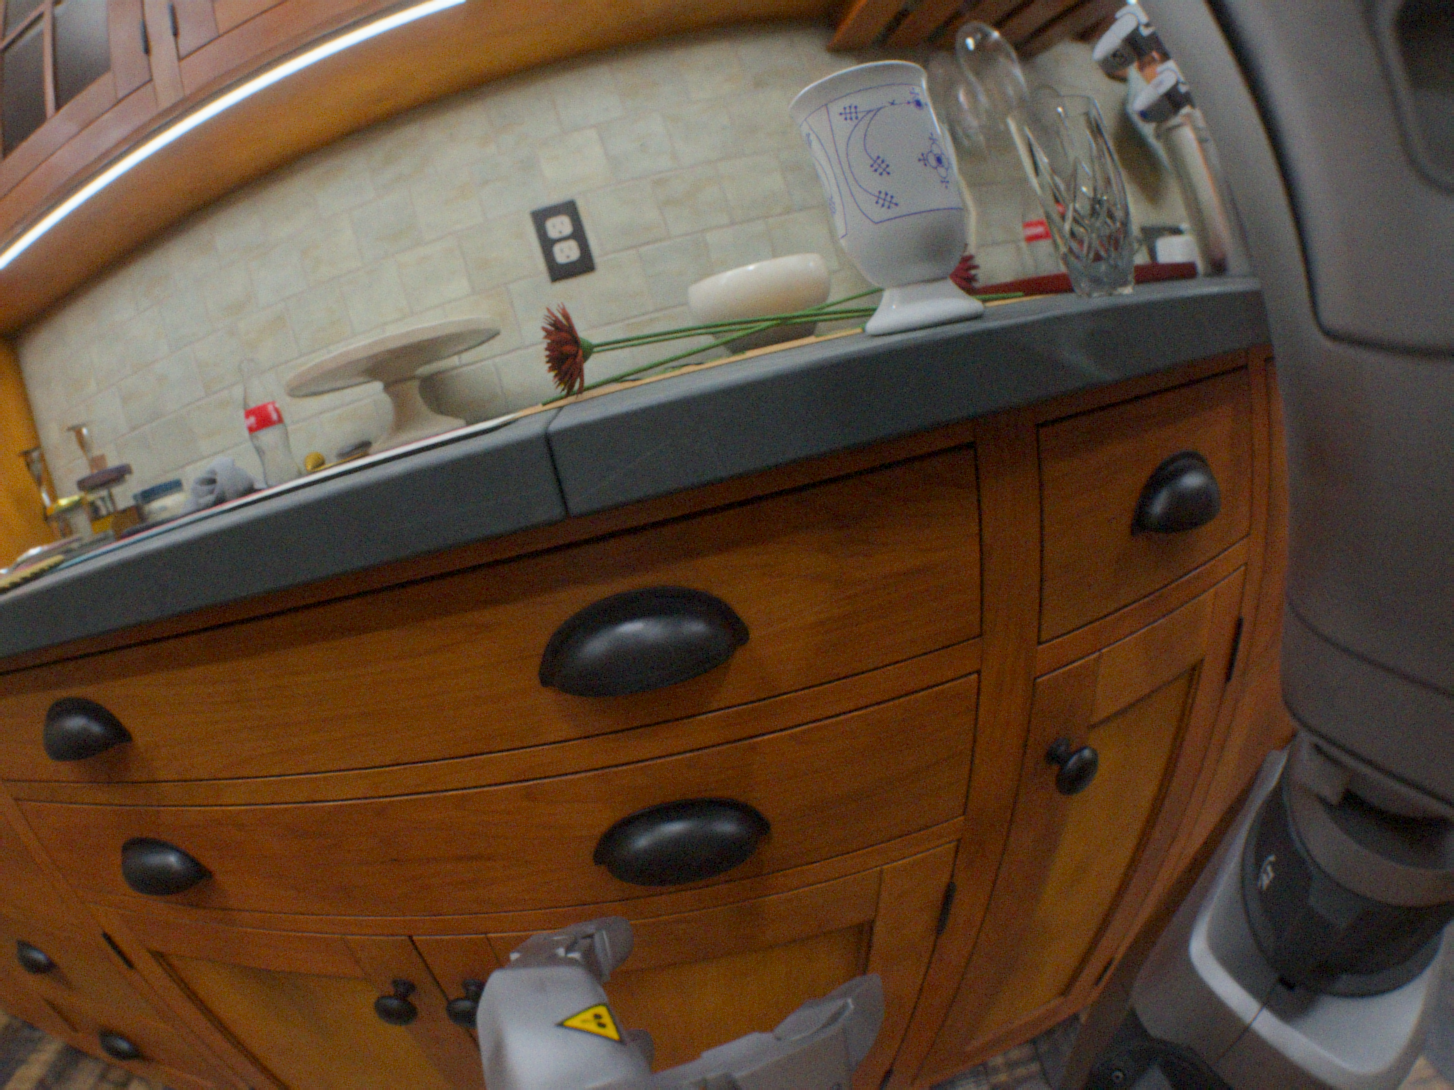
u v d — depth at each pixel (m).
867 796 0.270
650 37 0.662
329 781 0.318
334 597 0.285
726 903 0.303
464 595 0.273
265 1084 0.490
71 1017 0.594
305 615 0.290
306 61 0.535
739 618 0.254
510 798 0.301
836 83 0.204
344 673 0.295
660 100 0.697
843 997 0.121
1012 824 0.262
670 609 0.249
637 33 0.648
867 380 0.198
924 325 0.230
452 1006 0.328
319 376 0.611
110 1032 0.567
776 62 0.649
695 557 0.252
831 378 0.200
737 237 0.736
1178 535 0.199
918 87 0.191
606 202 0.752
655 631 0.244
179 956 0.431
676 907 0.308
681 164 0.720
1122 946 0.277
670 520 0.255
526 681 0.280
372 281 0.830
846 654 0.252
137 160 0.595
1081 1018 0.331
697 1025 0.352
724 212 0.729
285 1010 0.425
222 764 0.330
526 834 0.307
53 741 0.325
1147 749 0.239
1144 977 0.062
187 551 0.263
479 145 0.754
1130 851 0.259
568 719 0.283
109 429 0.967
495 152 0.754
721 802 0.281
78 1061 0.687
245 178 0.789
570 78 0.707
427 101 0.735
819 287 0.569
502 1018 0.120
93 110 0.503
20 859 0.434
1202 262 0.286
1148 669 0.221
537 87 0.718
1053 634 0.230
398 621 0.282
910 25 0.518
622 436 0.219
